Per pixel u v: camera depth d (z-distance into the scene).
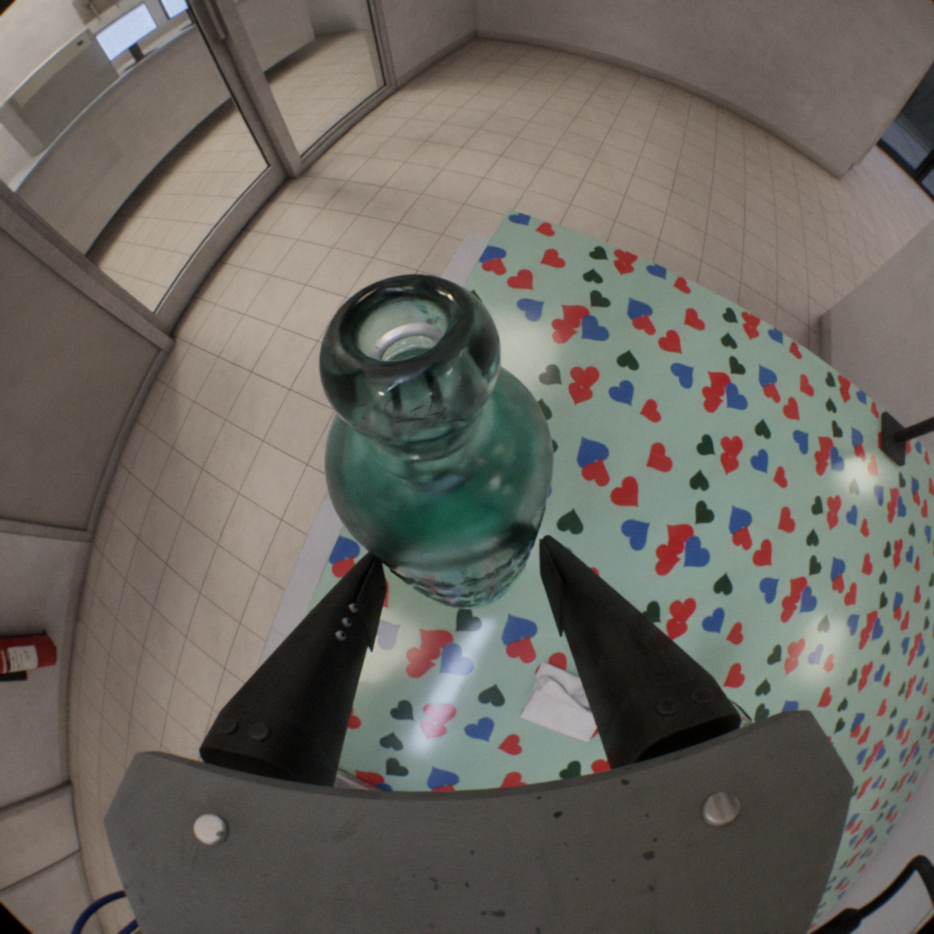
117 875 0.729
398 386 0.059
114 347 1.082
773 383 0.376
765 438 0.363
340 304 1.370
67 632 1.069
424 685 0.326
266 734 0.057
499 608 0.339
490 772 0.305
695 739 0.054
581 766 0.302
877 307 0.903
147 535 1.211
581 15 1.477
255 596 1.161
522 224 0.424
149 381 1.317
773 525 0.343
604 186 1.475
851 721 0.279
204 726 1.053
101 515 1.232
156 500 1.238
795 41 0.857
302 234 1.461
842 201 1.535
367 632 0.116
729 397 0.373
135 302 1.126
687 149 1.561
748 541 0.342
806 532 0.339
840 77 0.863
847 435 0.360
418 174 1.513
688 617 0.330
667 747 0.054
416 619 0.339
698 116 1.659
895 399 0.774
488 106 1.642
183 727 1.048
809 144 1.520
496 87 1.698
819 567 0.330
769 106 1.464
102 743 0.996
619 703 0.067
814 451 0.357
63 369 0.877
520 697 0.321
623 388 0.378
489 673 0.327
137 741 1.017
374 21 1.180
